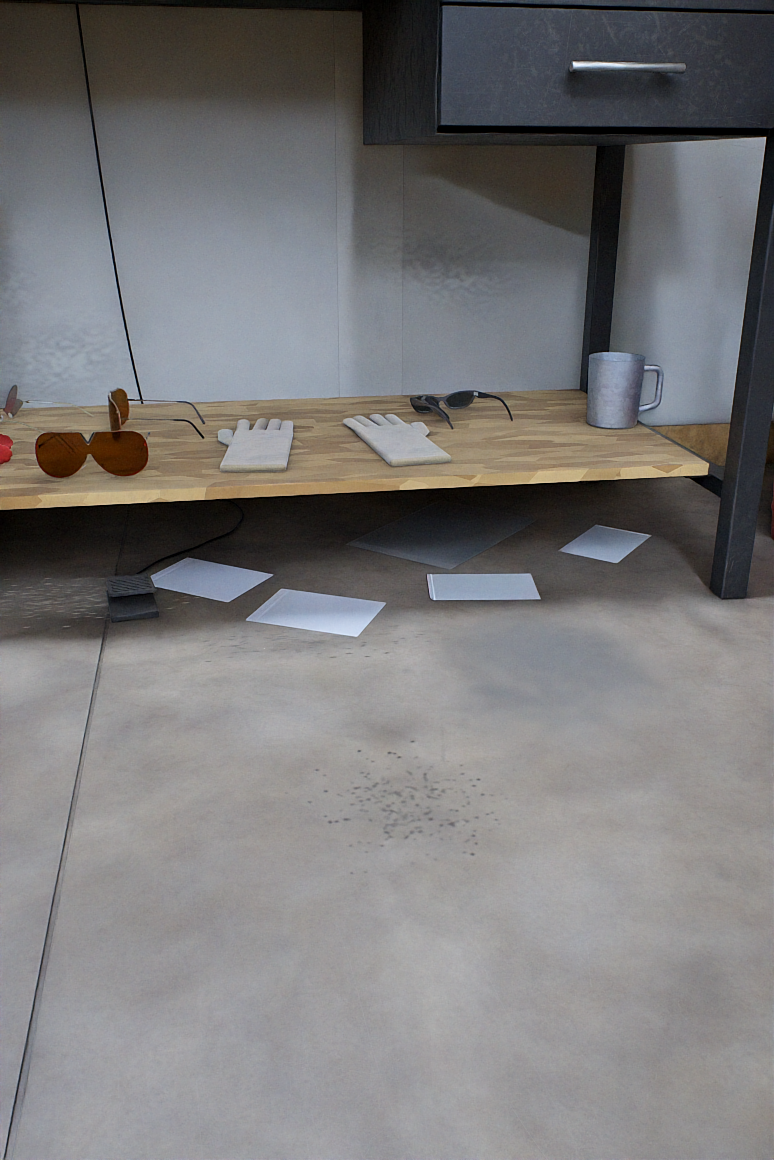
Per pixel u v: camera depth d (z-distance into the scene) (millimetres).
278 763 1066
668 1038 730
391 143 1627
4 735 1118
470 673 1257
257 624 1391
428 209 1861
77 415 1759
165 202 1781
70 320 1824
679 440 2099
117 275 1792
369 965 796
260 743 1103
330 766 1061
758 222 1312
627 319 2000
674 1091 688
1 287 1785
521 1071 703
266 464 1430
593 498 1925
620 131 1699
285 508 1866
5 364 1832
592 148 1871
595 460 1493
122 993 769
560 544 1689
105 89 1703
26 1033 733
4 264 1773
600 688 1220
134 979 782
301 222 1831
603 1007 756
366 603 1459
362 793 1015
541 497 1931
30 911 853
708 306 2018
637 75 1197
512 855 924
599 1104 678
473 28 1149
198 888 881
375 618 1410
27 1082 694
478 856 922
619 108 1207
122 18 1670
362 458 1501
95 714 1161
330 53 1741
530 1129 660
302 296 1878
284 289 1868
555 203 1896
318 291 1880
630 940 822
